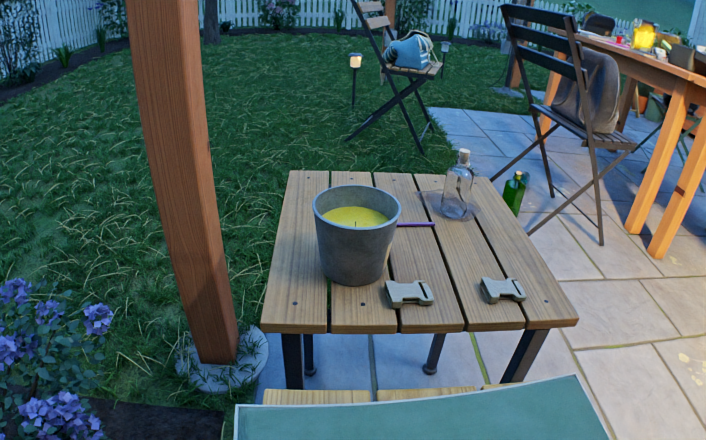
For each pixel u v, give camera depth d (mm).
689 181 1226
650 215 1744
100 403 825
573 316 423
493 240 545
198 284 804
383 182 673
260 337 1042
